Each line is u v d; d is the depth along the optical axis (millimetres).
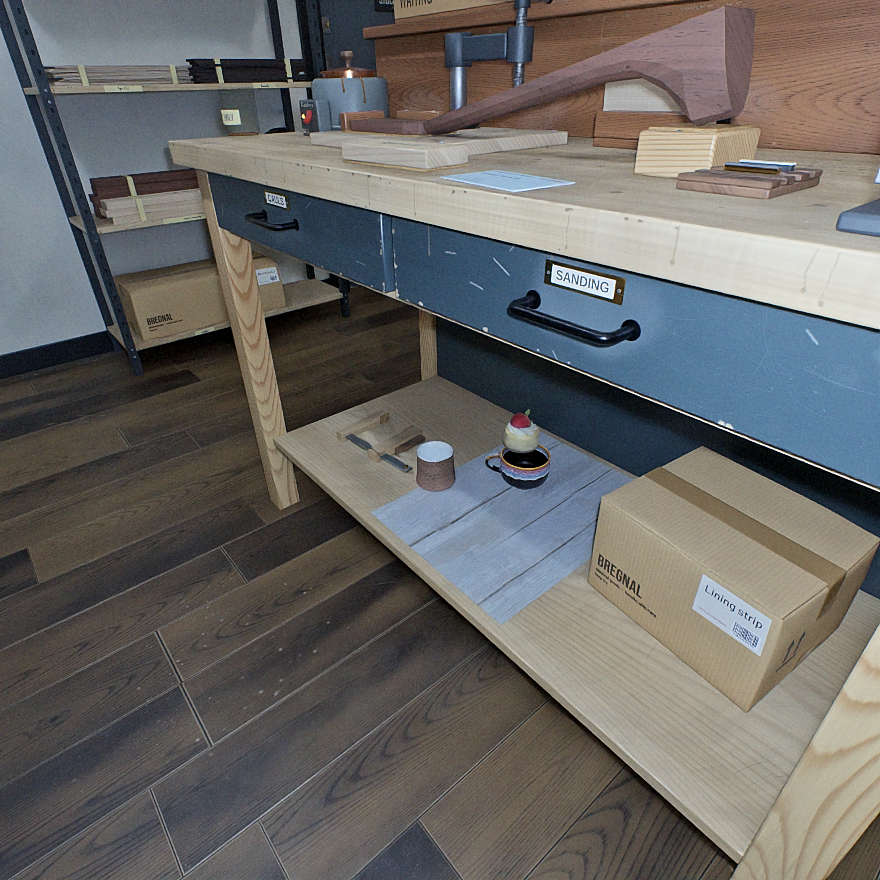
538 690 1052
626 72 575
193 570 1333
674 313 443
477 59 875
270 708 1033
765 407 414
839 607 810
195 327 2340
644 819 865
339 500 1204
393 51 1235
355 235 754
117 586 1295
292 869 820
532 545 1062
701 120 547
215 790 914
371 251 738
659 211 417
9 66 1921
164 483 1631
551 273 521
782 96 726
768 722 763
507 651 878
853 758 461
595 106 924
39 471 1696
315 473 1275
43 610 1240
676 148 537
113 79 1927
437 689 1058
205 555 1375
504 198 495
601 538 911
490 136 803
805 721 763
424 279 673
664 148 546
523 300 537
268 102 2488
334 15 2590
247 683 1077
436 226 623
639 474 1235
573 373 1278
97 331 2413
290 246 913
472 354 1531
